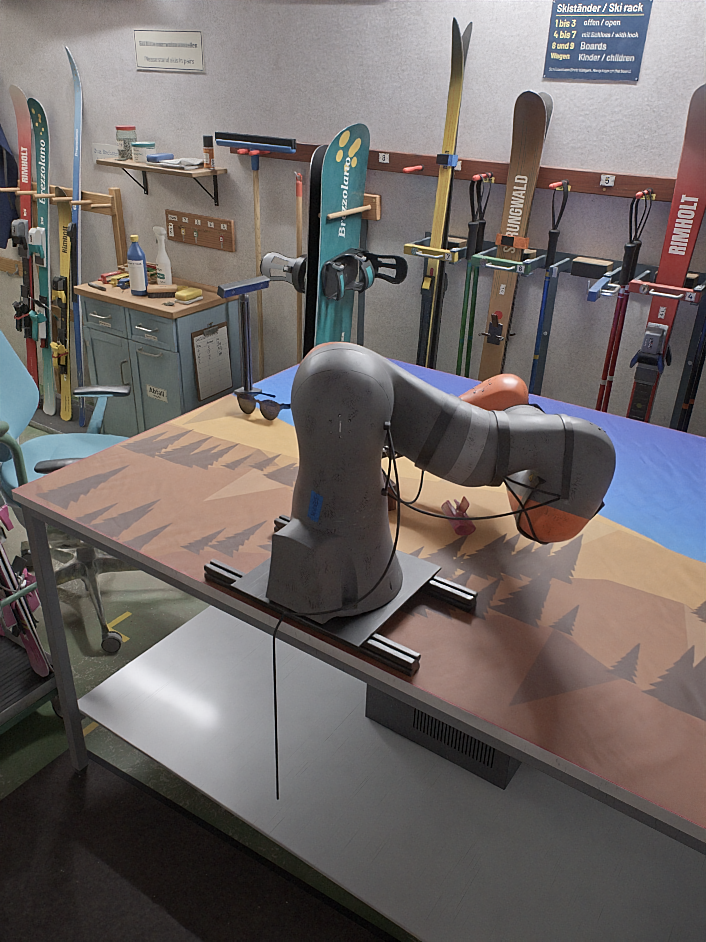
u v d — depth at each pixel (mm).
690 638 1395
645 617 1444
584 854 1782
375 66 2796
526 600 1479
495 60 2558
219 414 2201
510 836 1817
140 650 2680
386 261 3071
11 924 1840
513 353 2913
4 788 2175
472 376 3049
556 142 2547
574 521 1327
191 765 1972
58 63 3666
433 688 1267
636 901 1688
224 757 1997
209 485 1840
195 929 1837
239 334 3669
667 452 2058
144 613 2856
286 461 1958
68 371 4186
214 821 2096
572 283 2690
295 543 1300
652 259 2516
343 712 2142
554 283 2719
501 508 1780
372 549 1359
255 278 2212
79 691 2504
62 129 3817
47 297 4105
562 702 1247
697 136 2248
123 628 2780
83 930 1830
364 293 3179
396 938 1834
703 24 2211
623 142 2436
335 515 1308
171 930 1834
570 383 2831
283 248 3333
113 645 2649
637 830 1841
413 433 1306
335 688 2222
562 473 1295
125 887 1924
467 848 1786
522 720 1211
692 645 1378
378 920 1870
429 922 1634
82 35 3518
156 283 3651
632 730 1200
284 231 3296
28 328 4229
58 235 4138
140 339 3462
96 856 1995
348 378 1207
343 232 2914
